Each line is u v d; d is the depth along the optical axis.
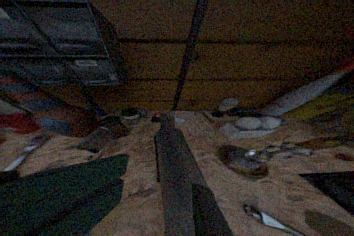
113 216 0.150
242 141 0.295
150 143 0.286
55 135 0.316
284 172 0.211
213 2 0.190
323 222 0.143
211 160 0.237
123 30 0.221
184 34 0.231
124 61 0.280
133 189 0.182
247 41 0.251
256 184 0.190
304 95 0.331
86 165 0.051
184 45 0.251
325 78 0.294
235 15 0.207
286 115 0.443
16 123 0.285
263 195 0.175
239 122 0.269
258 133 0.280
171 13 0.200
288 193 0.177
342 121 0.097
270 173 0.209
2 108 0.338
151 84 0.353
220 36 0.238
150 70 0.307
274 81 0.364
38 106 0.171
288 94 0.368
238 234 0.135
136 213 0.153
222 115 0.390
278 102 0.396
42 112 0.181
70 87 0.350
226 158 0.226
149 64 0.290
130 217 0.149
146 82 0.345
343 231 0.136
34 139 0.284
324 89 0.304
